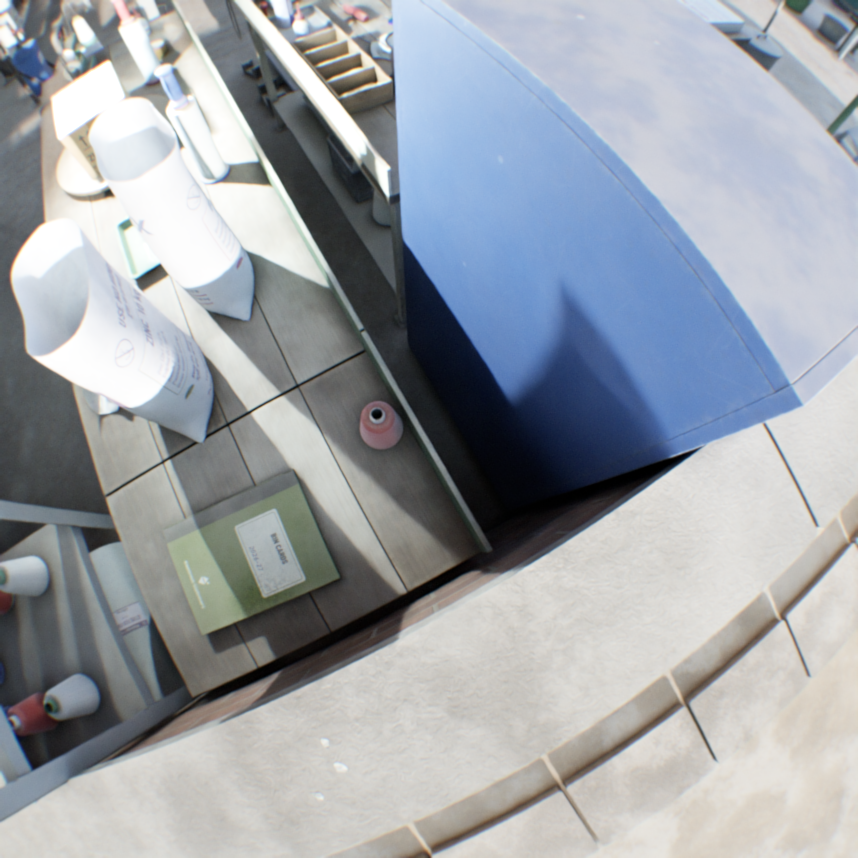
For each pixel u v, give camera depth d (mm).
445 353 1436
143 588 885
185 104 876
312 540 906
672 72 438
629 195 413
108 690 747
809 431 599
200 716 706
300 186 2146
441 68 565
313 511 937
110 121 638
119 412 976
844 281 372
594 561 552
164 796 460
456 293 1057
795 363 346
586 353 666
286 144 2222
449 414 1882
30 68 2190
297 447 967
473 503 1802
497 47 438
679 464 584
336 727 498
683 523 564
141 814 449
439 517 940
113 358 609
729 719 1545
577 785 1490
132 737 644
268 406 986
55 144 1204
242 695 752
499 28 443
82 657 759
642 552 555
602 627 532
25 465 1782
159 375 746
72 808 439
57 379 1886
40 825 422
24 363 1903
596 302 574
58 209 1125
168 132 626
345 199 1893
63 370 557
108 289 612
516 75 445
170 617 874
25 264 565
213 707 752
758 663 1602
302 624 883
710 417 471
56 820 429
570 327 670
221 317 1035
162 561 901
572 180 479
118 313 626
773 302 359
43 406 1852
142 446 959
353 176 1712
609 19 464
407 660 520
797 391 339
